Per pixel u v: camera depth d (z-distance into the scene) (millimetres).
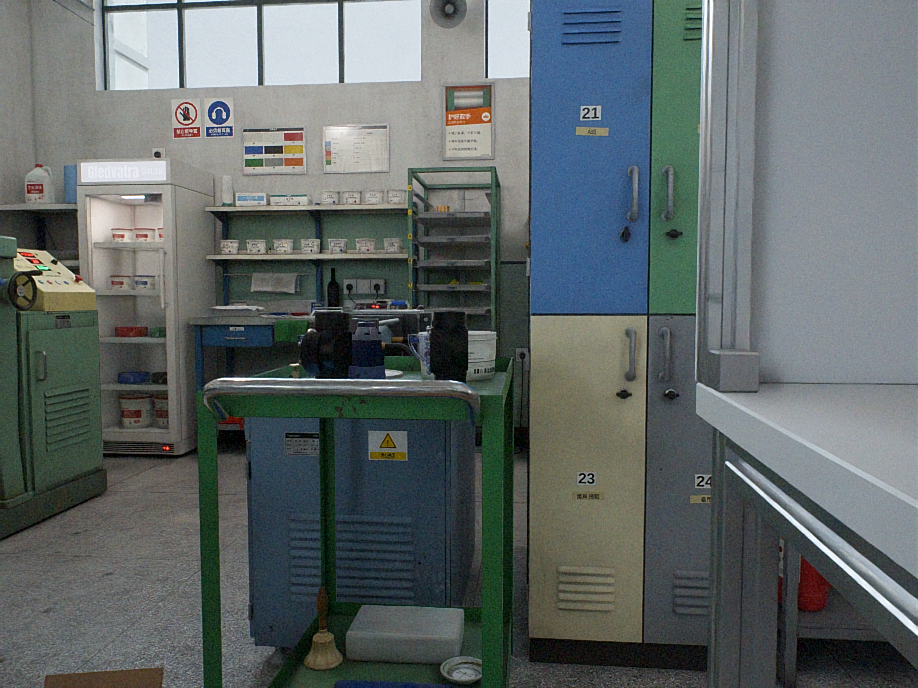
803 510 376
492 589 1077
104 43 4989
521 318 4721
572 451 1884
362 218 4782
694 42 1787
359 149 4752
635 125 1815
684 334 1836
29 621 2214
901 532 237
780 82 527
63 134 4957
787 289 536
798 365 539
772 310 538
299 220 4825
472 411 1022
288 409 1094
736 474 472
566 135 1833
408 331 2214
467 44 4643
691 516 1863
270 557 1911
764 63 527
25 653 2015
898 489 243
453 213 4090
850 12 519
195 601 2358
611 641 1937
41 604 2336
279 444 1888
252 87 4803
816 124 526
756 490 429
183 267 4423
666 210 1818
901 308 528
